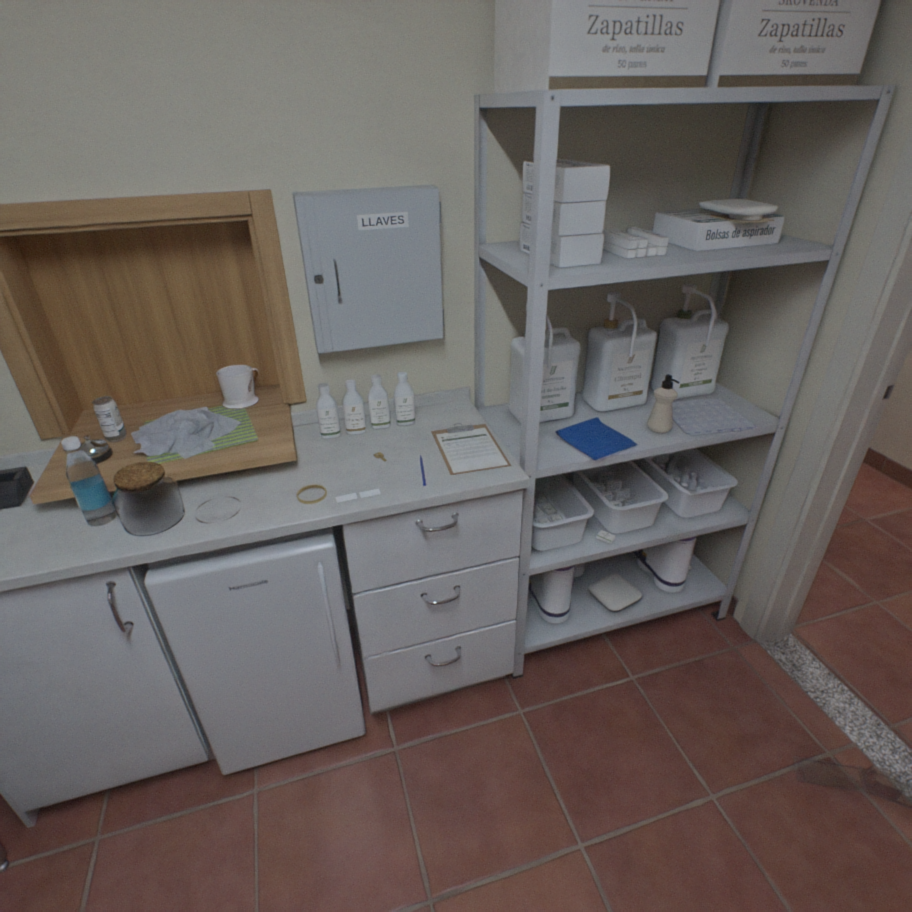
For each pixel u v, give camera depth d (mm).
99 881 1494
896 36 1330
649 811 1617
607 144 1601
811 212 1613
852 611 2235
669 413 1698
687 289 1772
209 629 1398
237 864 1522
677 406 1867
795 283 1702
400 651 1676
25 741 1431
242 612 1403
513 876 1487
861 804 1623
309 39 1289
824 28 1256
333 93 1352
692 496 1890
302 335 1612
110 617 1326
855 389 1581
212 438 1511
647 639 2135
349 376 1714
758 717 1857
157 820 1623
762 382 1887
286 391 1665
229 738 1609
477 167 1503
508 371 1869
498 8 1291
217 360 1730
